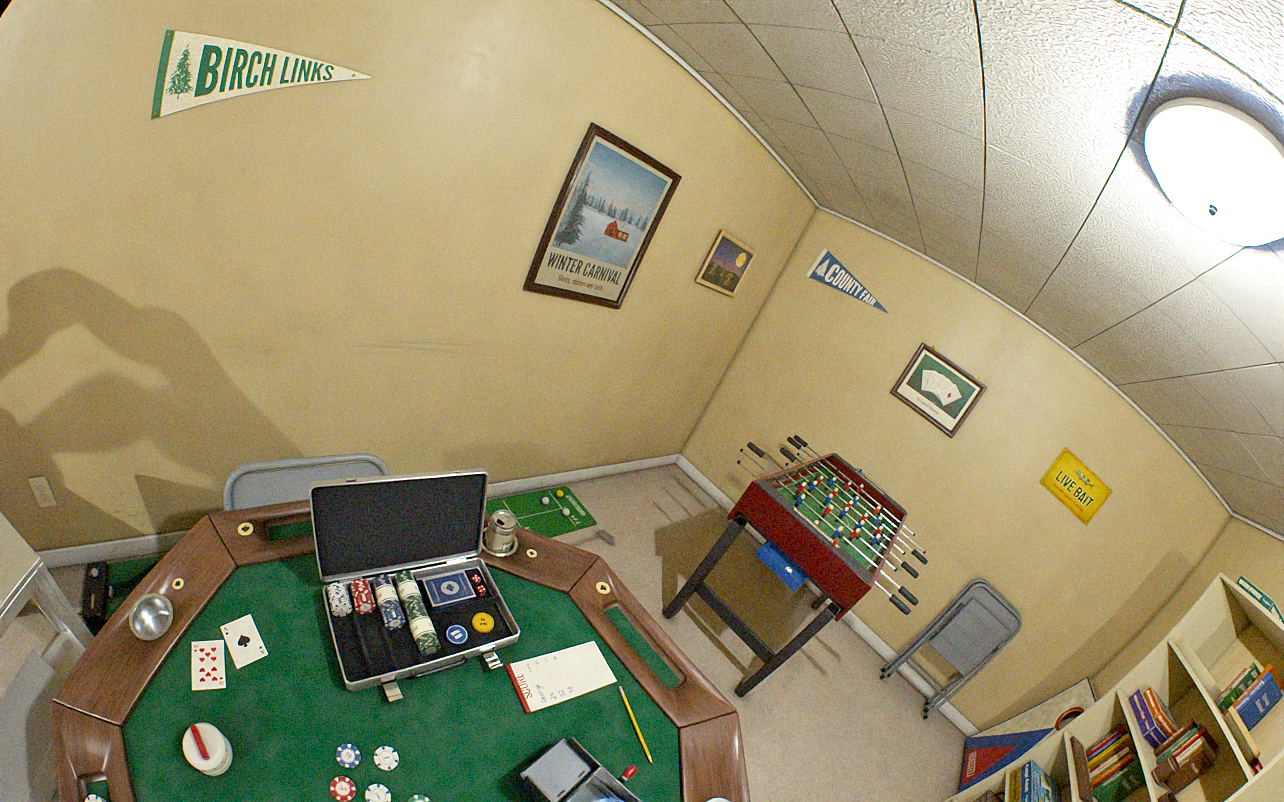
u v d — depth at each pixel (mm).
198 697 318
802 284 2534
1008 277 1432
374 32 579
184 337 685
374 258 1023
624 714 704
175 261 563
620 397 2333
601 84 1096
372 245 993
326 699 460
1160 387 954
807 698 1835
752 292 2541
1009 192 846
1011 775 1186
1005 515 1862
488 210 1182
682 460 3279
